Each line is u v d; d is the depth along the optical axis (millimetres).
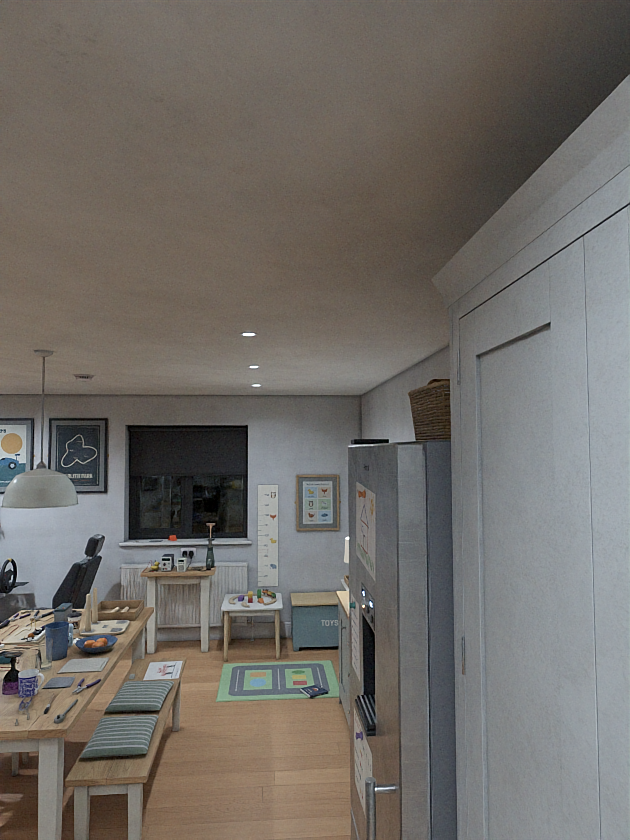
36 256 1672
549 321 756
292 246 1597
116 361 3639
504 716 916
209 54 822
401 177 1195
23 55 822
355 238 1539
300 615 5383
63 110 956
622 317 600
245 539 5876
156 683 3388
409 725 1155
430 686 1169
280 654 5287
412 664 1162
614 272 614
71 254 1656
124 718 2949
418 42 799
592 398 655
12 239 1537
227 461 5960
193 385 4995
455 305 1130
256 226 1454
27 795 3135
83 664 2988
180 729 3871
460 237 1534
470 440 1046
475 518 1021
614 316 614
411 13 746
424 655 1165
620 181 604
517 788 869
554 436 742
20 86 892
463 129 1017
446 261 1729
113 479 5729
